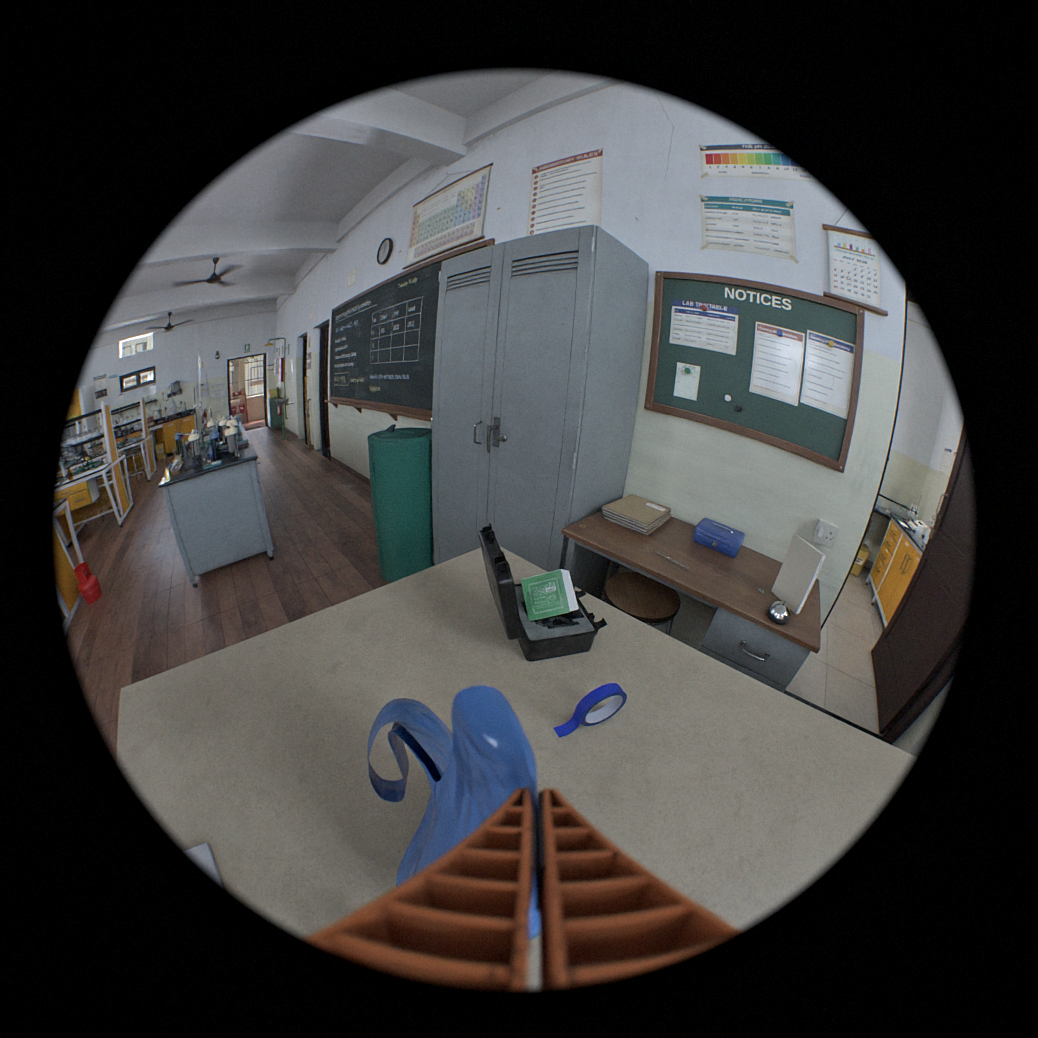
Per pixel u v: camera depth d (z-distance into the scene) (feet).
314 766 1.430
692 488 4.589
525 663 2.425
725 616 3.043
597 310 3.393
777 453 3.550
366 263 9.068
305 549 7.971
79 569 3.775
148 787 0.782
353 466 13.108
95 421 11.489
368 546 8.416
